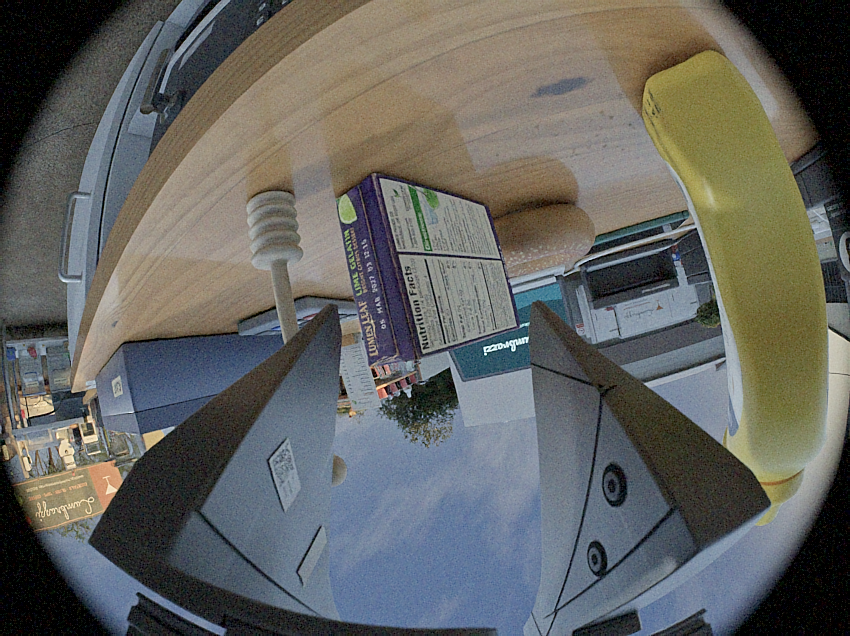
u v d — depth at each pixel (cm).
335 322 9.1
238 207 10.6
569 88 7.7
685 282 581.6
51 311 119.7
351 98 7.0
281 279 10.6
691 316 580.6
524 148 11.6
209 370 31.4
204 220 10.4
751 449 5.6
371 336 11.8
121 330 19.0
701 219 7.1
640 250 47.3
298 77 5.7
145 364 24.0
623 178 16.1
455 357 63.3
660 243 45.5
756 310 5.6
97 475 161.9
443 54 6.0
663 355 771.8
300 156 9.0
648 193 19.5
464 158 11.8
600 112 9.1
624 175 15.6
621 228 30.7
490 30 5.3
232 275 17.5
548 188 16.5
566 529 5.9
